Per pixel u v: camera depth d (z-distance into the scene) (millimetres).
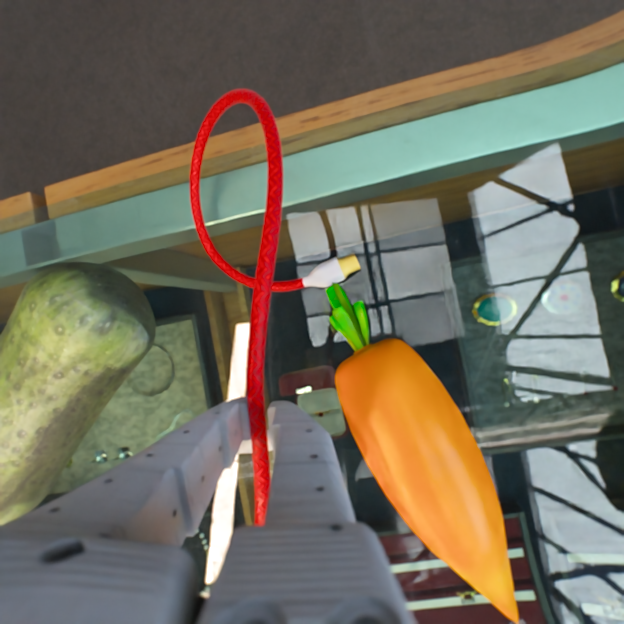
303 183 198
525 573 415
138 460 81
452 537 137
